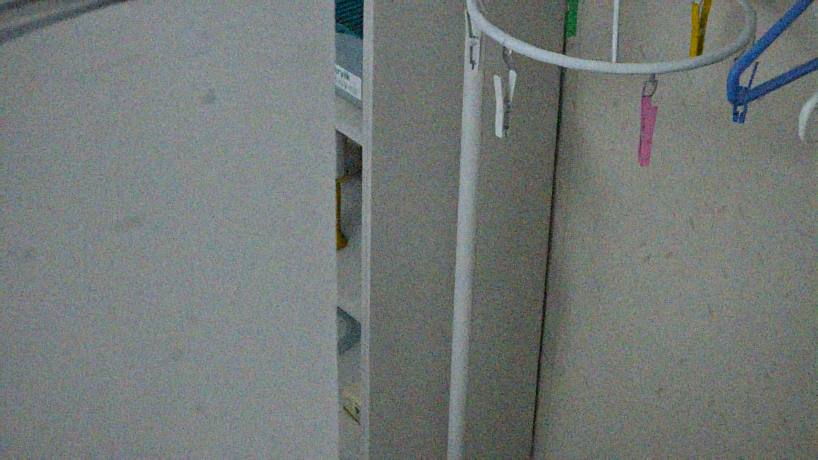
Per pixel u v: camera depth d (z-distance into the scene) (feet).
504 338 7.814
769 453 7.029
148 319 2.699
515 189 7.390
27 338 2.521
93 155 2.479
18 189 2.395
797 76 4.752
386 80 6.572
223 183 2.643
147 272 2.652
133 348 2.707
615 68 5.341
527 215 7.526
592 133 7.271
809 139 4.432
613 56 5.355
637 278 7.350
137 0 2.401
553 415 8.185
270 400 2.919
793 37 6.175
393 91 6.624
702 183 6.828
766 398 6.936
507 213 7.426
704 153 6.762
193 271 2.701
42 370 2.572
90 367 2.656
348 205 7.983
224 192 2.652
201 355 2.797
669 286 7.199
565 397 8.058
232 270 2.738
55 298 2.537
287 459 3.010
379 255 6.990
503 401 8.031
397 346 7.325
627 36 6.893
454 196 7.141
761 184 6.562
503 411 8.068
